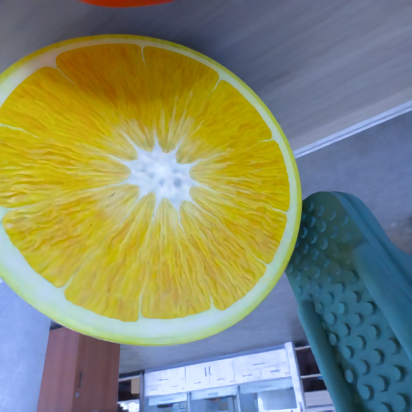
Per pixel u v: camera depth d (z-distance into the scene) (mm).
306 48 102
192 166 82
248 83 111
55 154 72
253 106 94
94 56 82
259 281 80
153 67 87
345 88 116
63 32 93
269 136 93
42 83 76
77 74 79
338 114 125
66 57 79
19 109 72
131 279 70
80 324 65
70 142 74
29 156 70
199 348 4987
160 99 85
